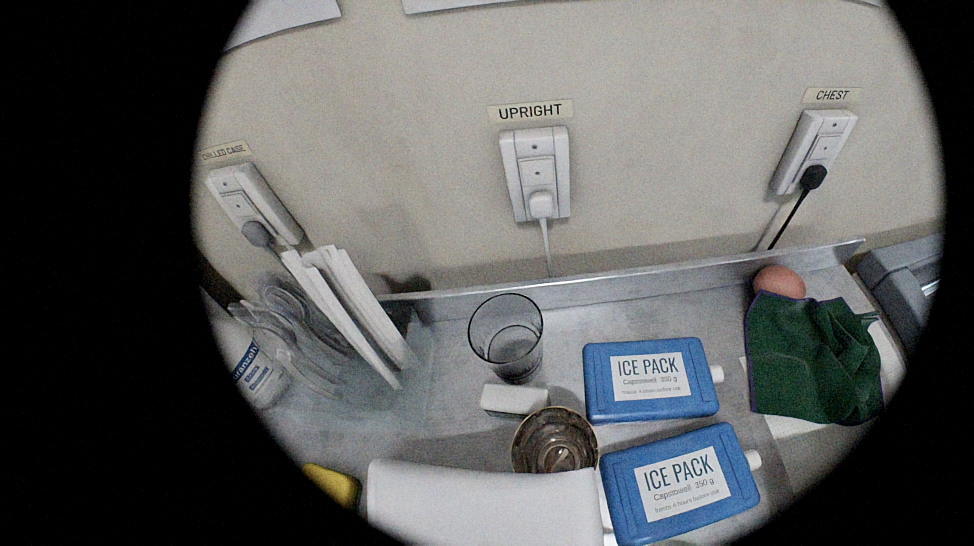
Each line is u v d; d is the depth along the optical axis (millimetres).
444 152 347
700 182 424
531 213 374
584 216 442
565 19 270
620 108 336
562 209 397
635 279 430
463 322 448
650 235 488
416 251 451
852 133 394
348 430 343
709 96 337
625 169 393
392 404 368
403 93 296
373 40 260
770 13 281
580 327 439
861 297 447
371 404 367
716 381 365
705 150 387
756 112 357
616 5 266
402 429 348
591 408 341
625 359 378
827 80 336
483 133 337
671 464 297
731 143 384
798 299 412
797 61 317
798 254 443
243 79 258
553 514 188
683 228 486
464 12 256
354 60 268
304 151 321
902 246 507
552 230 454
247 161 317
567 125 342
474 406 369
